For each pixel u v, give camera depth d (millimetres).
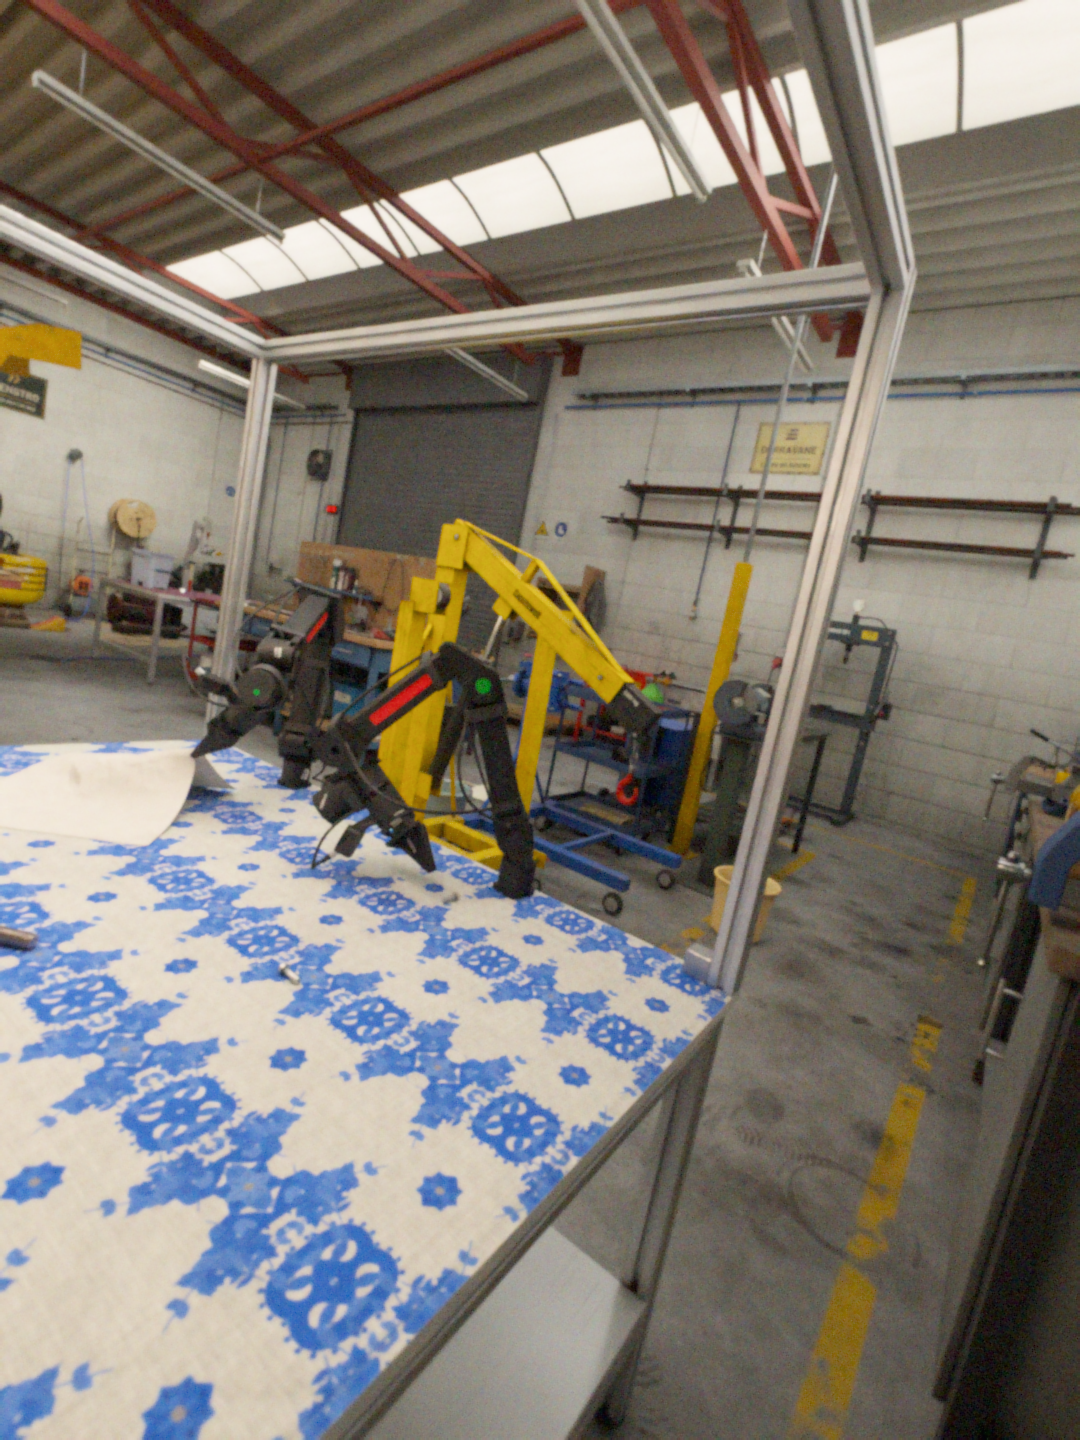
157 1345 396
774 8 3481
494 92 4468
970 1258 1032
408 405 9288
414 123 4757
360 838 1072
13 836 997
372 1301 444
